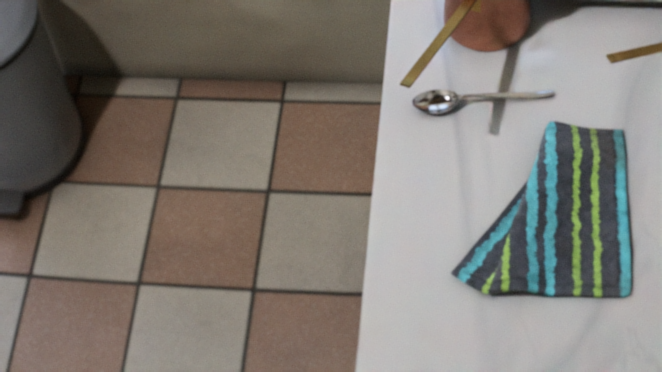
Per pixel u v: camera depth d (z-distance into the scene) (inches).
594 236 46.98
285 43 94.71
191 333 84.02
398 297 45.86
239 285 86.44
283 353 82.98
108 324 84.48
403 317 45.32
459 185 48.96
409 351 44.43
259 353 83.01
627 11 54.39
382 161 49.78
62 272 87.18
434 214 48.14
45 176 90.59
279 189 91.51
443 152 49.98
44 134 88.31
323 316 84.76
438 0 55.09
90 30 94.74
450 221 47.92
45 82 86.56
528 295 45.77
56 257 87.99
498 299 45.70
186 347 83.33
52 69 87.55
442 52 53.23
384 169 49.53
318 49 95.00
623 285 45.71
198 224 89.70
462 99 51.63
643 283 45.91
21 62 83.23
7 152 87.14
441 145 50.19
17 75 83.41
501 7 51.89
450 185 48.97
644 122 50.61
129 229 89.49
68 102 90.96
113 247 88.51
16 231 89.42
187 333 84.02
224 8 92.19
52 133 89.05
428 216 48.09
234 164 93.01
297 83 97.75
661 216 47.75
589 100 51.41
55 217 90.20
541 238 46.88
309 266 87.32
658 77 52.05
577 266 46.26
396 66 52.82
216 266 87.44
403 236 47.54
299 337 83.75
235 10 92.29
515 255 46.02
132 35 94.91
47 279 86.81
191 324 84.47
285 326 84.31
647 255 46.67
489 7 51.76
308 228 89.33
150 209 90.58
